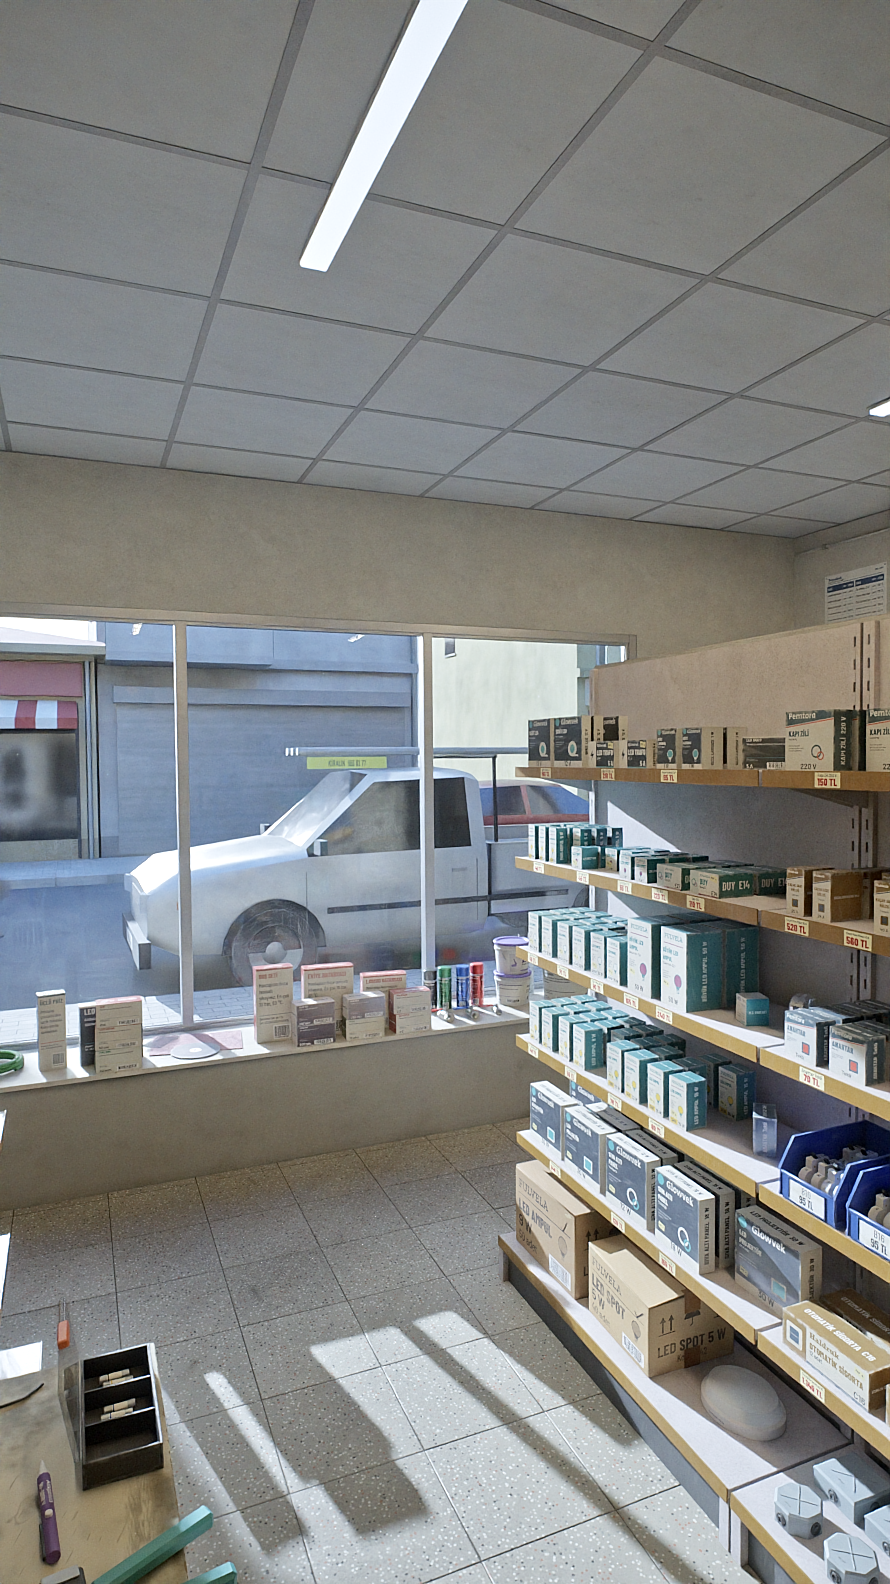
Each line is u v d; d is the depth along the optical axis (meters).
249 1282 2.915
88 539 3.814
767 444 3.681
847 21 1.553
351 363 2.896
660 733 2.215
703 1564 1.880
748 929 2.214
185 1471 2.139
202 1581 0.900
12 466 3.693
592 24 1.554
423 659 4.420
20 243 2.203
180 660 3.979
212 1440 2.236
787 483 4.212
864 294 2.482
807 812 2.135
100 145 1.854
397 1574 1.864
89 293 2.446
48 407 3.233
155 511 3.913
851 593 4.905
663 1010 2.187
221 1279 2.932
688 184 1.997
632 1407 2.267
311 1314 2.744
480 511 4.506
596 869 2.581
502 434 3.538
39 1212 3.376
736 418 3.394
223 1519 2.002
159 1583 0.919
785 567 5.265
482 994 4.404
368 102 1.740
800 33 1.579
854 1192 1.681
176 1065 3.589
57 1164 3.449
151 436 3.534
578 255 2.279
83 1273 2.971
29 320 2.592
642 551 4.882
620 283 2.416
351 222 2.131
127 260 2.284
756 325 2.659
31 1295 2.850
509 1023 4.159
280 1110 3.778
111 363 2.880
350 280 2.391
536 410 3.295
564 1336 2.582
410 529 4.367
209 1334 2.653
